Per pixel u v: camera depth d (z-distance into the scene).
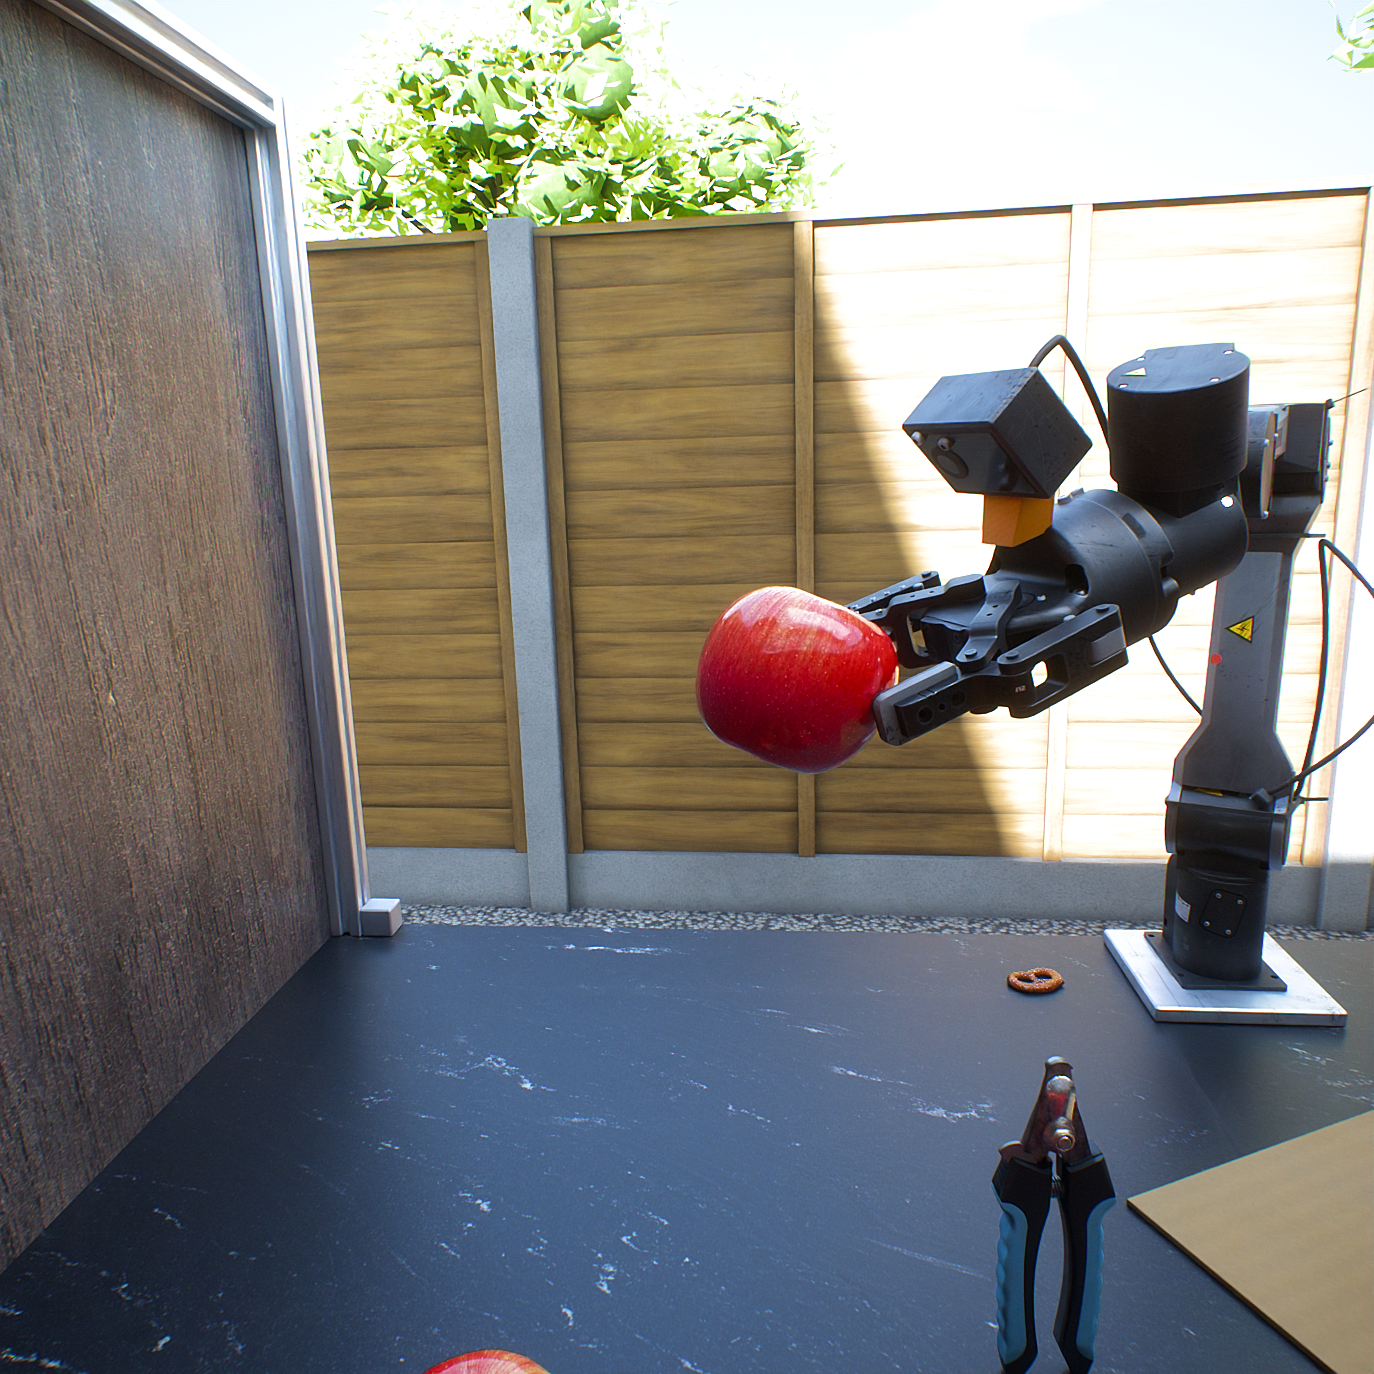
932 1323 0.516
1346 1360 0.483
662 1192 0.616
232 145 0.813
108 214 0.665
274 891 0.869
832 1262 0.558
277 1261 0.571
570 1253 0.570
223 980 0.791
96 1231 0.598
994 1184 0.468
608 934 0.960
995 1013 0.803
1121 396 0.459
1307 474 0.726
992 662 0.416
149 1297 0.548
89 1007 0.641
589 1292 0.543
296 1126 0.690
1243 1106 0.679
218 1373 0.500
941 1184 0.615
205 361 0.773
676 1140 0.663
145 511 0.700
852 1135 0.662
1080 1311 0.471
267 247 0.847
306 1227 0.596
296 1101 0.717
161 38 0.673
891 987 0.847
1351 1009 0.792
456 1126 0.684
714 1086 0.719
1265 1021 0.773
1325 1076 0.709
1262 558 0.790
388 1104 0.711
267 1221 0.602
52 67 0.615
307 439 0.877
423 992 0.863
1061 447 0.428
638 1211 0.601
